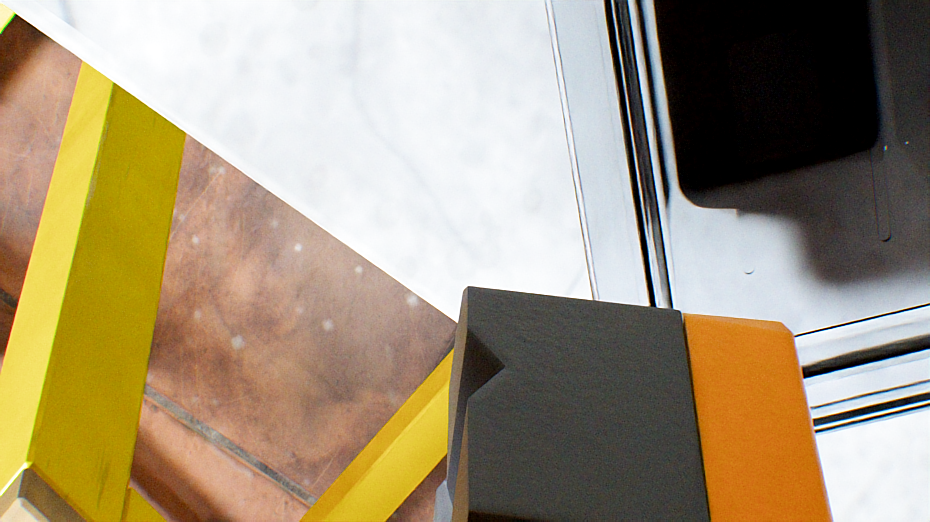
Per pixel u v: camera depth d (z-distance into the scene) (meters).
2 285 1.593
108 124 0.809
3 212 1.571
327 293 1.603
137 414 0.699
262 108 0.594
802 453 0.089
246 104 0.594
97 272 0.734
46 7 0.582
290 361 1.622
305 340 1.616
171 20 0.584
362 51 0.589
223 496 1.661
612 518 0.084
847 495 0.644
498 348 0.092
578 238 0.611
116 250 0.754
